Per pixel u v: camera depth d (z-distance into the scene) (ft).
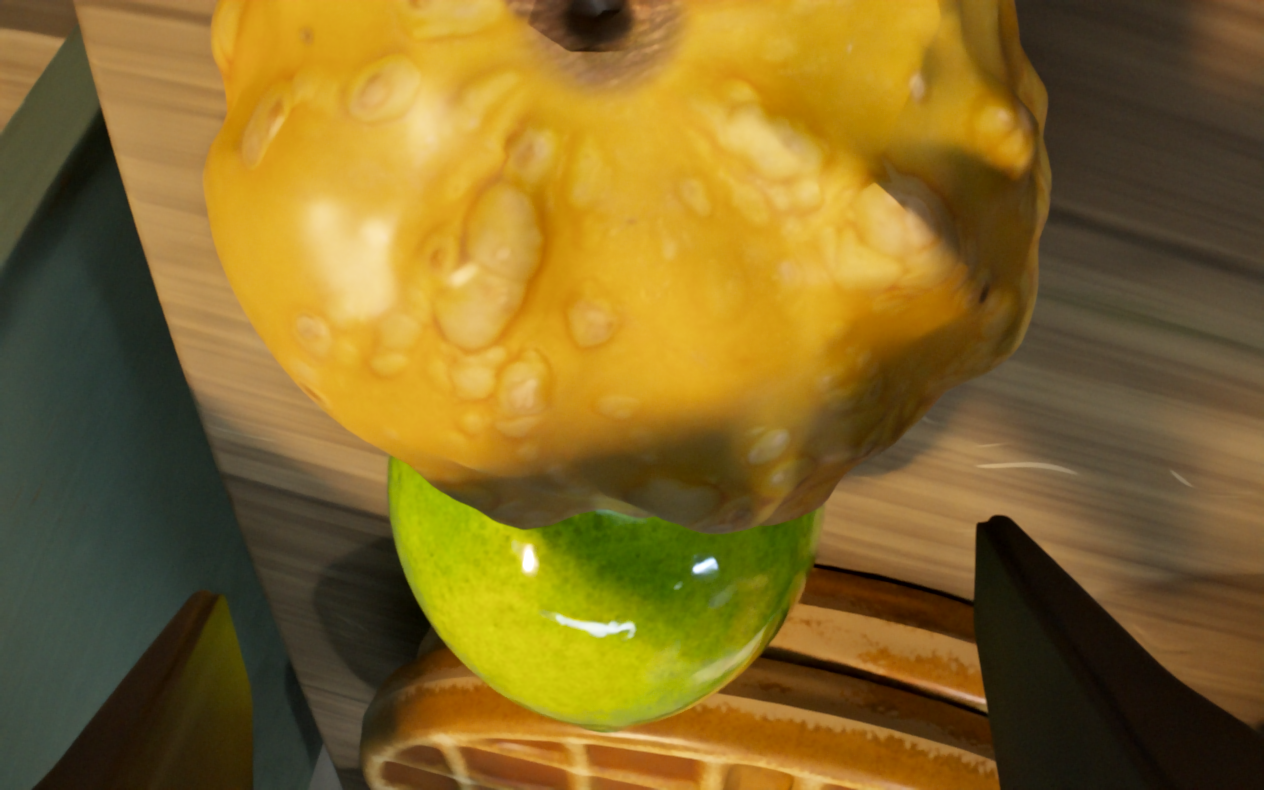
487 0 0.239
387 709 0.837
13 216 0.709
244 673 0.375
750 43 0.245
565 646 0.471
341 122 0.250
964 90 0.270
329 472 0.804
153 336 0.932
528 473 0.299
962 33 0.267
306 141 0.253
